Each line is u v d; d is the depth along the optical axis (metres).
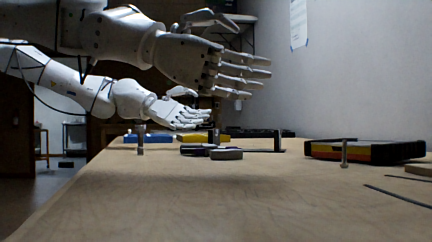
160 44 0.682
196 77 0.680
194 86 0.687
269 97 2.492
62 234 0.305
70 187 0.528
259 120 2.700
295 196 0.468
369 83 1.387
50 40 0.722
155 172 0.693
